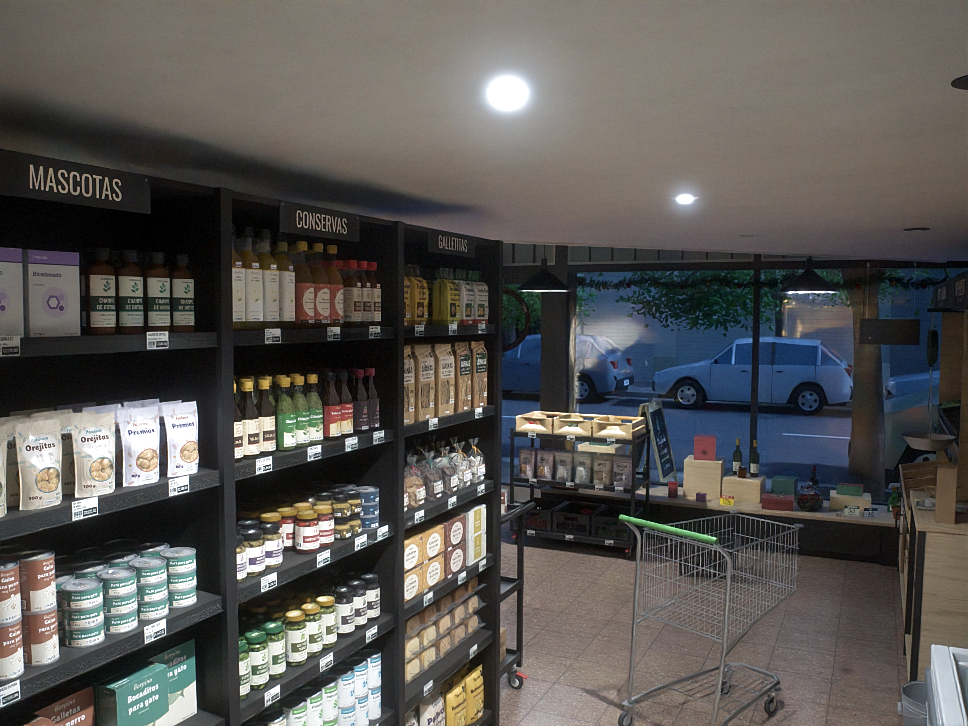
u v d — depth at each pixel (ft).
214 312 6.687
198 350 6.784
